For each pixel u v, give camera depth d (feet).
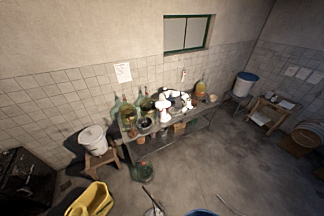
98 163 6.113
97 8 4.071
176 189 6.512
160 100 6.327
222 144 8.690
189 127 9.001
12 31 3.493
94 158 6.316
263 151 8.274
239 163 7.624
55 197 6.215
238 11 6.950
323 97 7.236
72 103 5.420
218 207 5.928
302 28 7.182
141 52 5.618
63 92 4.999
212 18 6.626
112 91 6.013
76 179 6.873
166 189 6.510
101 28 4.422
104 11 4.198
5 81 3.998
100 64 5.068
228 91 10.909
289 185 6.681
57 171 7.206
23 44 3.735
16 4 3.268
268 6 7.878
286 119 9.164
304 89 7.845
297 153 7.789
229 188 6.558
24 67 4.035
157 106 5.941
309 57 7.262
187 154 8.082
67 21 3.908
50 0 3.504
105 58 5.042
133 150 7.522
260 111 10.372
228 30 7.402
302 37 7.284
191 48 7.257
